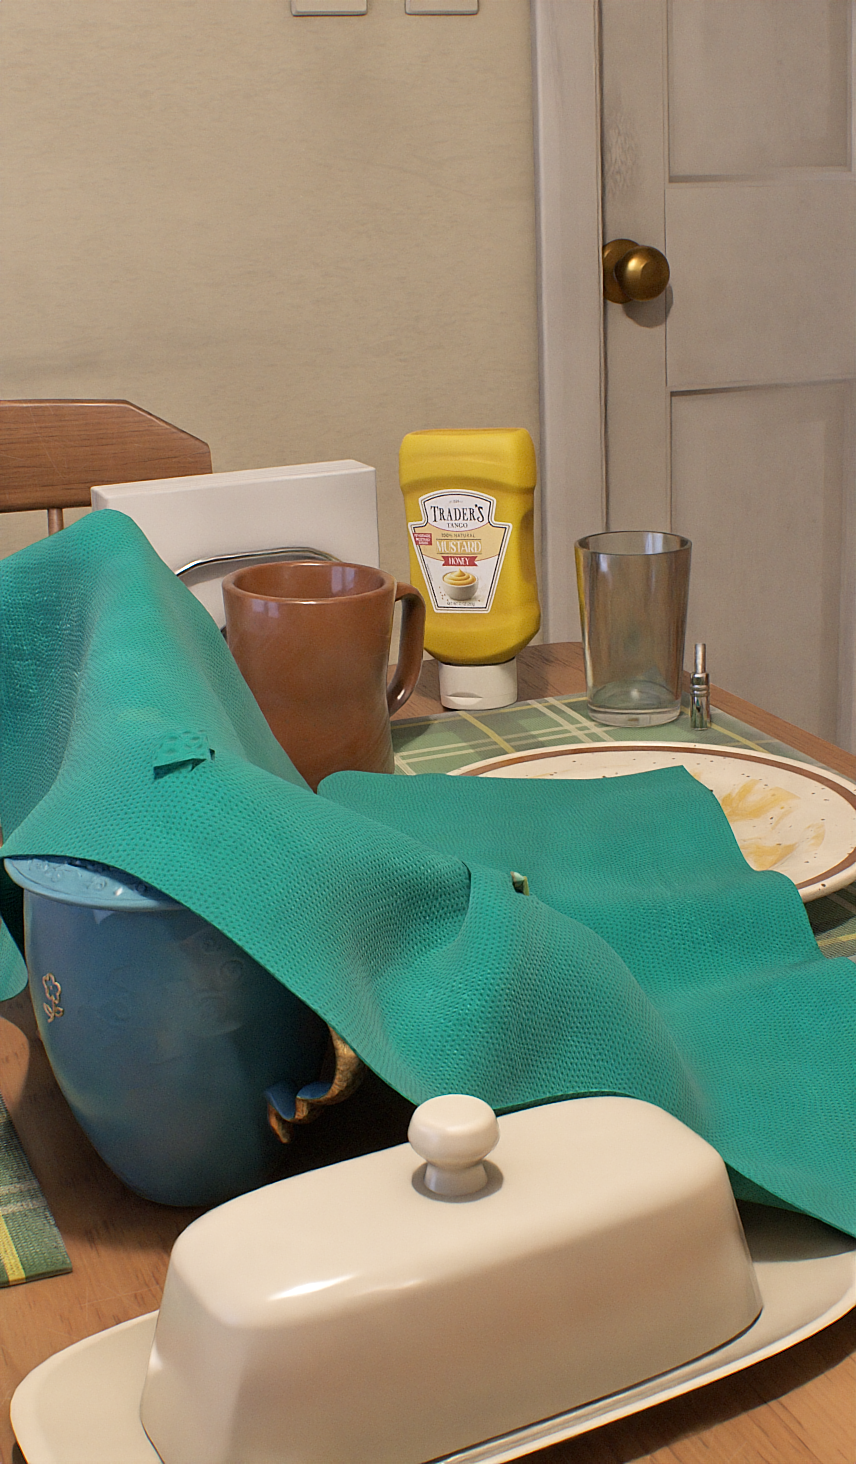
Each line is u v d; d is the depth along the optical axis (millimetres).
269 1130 513
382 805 766
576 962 536
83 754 527
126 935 479
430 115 1629
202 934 481
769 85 1840
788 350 1923
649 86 1789
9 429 1304
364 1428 401
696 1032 608
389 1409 403
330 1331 394
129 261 1564
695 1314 441
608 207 1806
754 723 956
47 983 497
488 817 768
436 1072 487
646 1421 431
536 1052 514
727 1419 430
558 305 1705
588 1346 425
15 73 1487
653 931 664
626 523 1903
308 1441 396
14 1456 423
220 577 962
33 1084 603
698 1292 440
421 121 1627
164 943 479
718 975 655
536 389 1735
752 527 1964
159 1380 416
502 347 1711
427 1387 406
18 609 671
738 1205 502
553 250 1689
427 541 970
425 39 1609
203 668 649
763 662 2013
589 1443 424
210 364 1613
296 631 830
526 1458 419
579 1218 421
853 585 2033
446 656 980
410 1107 583
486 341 1704
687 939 664
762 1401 436
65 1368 436
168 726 524
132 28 1513
